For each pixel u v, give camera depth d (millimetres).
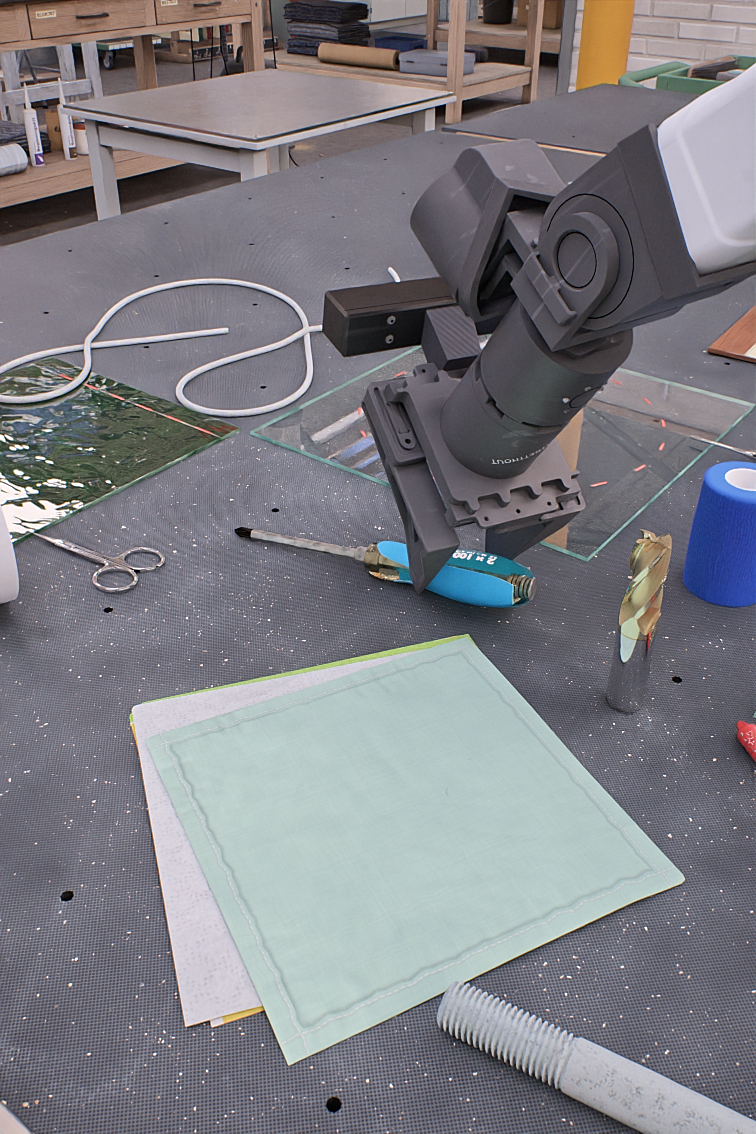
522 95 6791
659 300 391
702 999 406
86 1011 400
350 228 1306
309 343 967
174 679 566
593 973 415
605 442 803
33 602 626
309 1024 393
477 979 412
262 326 1016
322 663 579
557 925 430
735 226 354
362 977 409
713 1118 343
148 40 5143
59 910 439
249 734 524
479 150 461
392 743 519
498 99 6925
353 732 526
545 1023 376
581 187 398
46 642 593
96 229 1294
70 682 564
